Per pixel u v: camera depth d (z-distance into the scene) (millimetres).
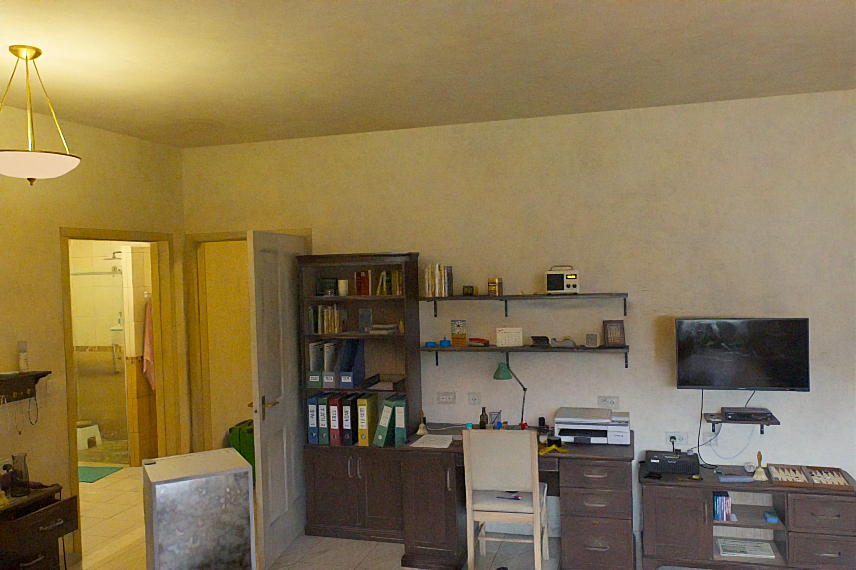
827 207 4170
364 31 2859
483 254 4770
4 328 3862
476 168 4763
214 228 5355
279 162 5181
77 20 2642
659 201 4437
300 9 2597
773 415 4231
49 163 2879
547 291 4503
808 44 3213
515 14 2715
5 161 2810
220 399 5853
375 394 4930
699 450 4420
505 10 2669
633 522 4550
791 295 4242
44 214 4141
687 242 4399
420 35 2929
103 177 4610
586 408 4469
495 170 4727
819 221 4185
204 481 3437
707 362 4187
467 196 4788
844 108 4128
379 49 3100
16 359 3933
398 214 4933
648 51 3248
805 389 4043
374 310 4978
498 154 4718
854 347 4155
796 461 4265
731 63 3489
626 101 4254
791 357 4058
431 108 4287
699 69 3583
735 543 4219
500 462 3914
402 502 4636
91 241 7795
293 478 4799
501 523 4788
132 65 3228
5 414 3857
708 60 3424
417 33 2902
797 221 4219
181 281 5382
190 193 5405
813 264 4202
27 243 4020
